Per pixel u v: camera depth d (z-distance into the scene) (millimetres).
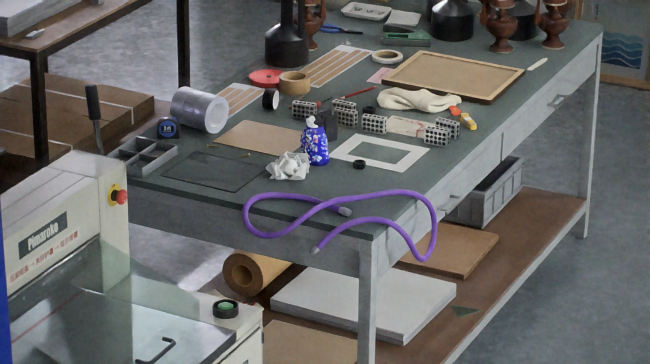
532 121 6012
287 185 5208
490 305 6002
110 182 4418
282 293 5973
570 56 6228
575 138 7767
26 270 4151
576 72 6359
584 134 6694
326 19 6552
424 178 5262
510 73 6020
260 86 5922
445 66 6073
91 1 7007
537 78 6023
